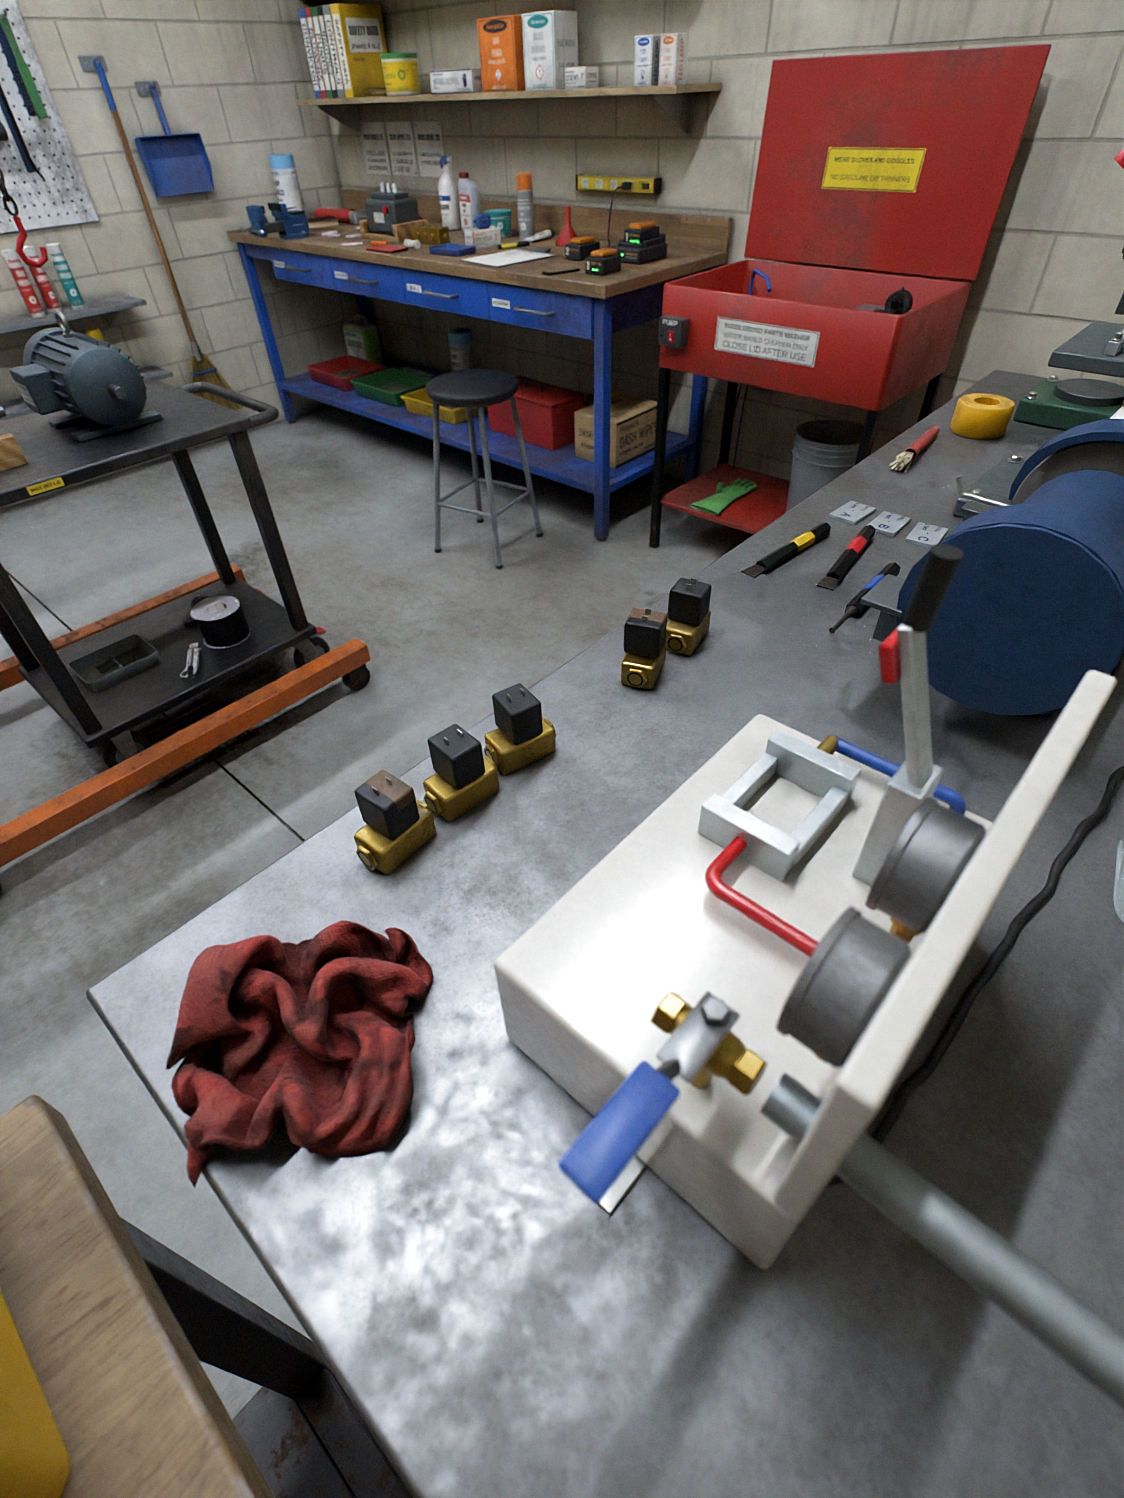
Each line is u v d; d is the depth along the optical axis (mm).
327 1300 386
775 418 2892
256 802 1911
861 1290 382
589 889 456
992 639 621
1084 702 375
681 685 767
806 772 504
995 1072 462
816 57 2135
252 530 3112
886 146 2120
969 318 2291
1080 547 541
